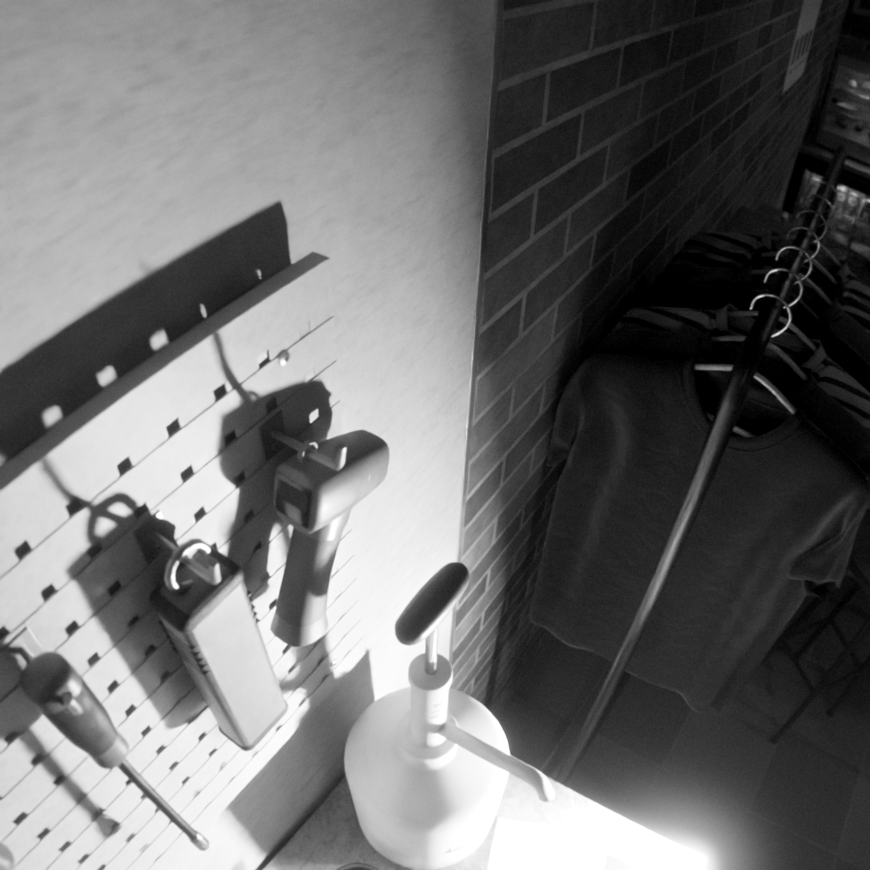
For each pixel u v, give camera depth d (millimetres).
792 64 2001
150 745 495
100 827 472
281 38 371
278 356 455
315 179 457
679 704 2010
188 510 438
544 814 971
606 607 1253
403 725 760
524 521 1282
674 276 1148
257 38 357
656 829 1721
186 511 436
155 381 370
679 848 922
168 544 406
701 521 997
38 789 395
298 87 403
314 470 470
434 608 557
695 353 945
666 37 903
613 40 756
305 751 861
